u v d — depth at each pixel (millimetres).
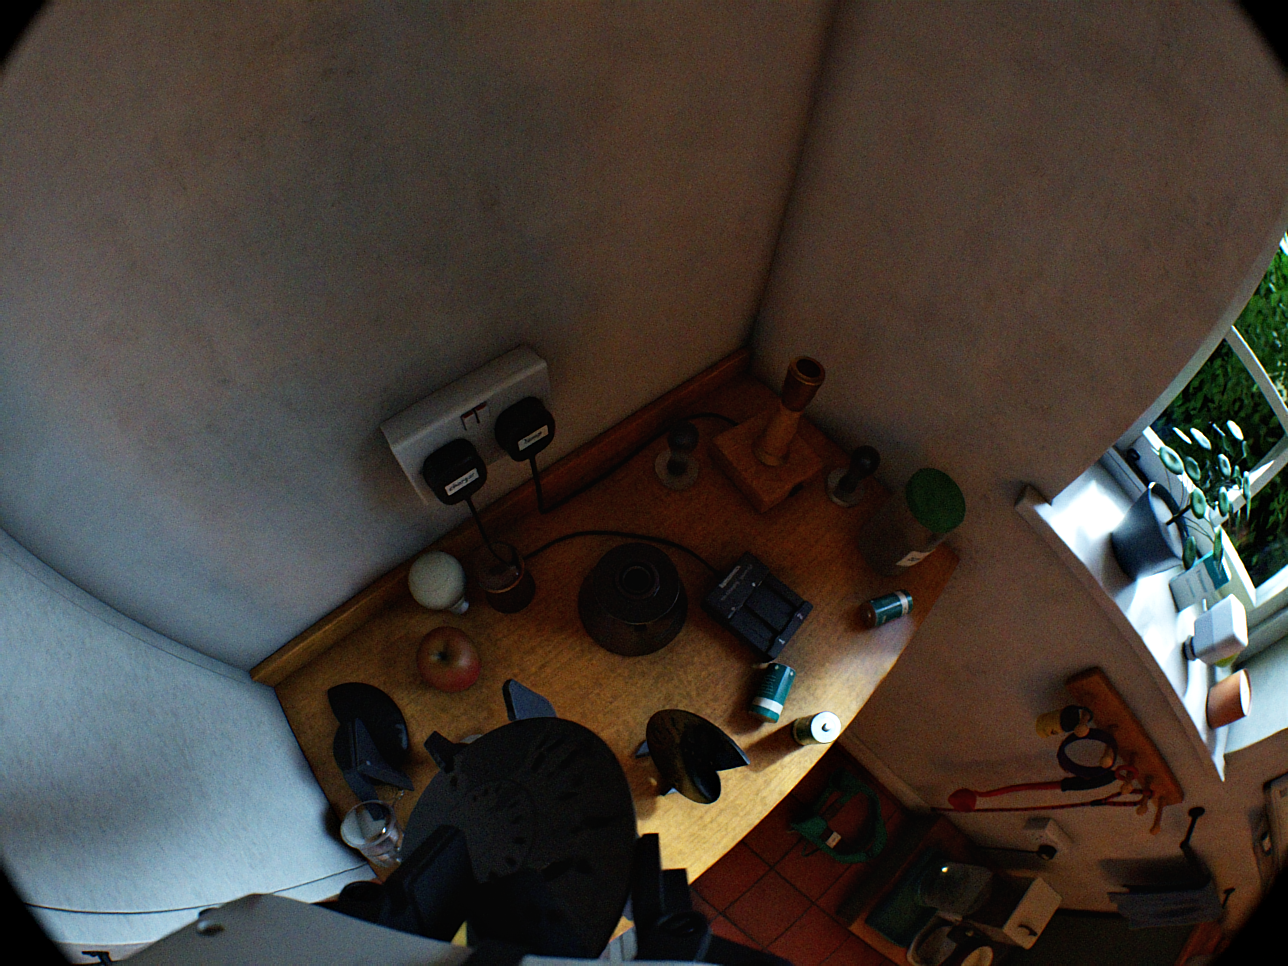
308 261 213
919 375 503
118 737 132
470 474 369
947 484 471
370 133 187
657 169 350
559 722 161
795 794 1098
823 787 1107
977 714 674
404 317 293
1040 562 461
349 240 225
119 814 88
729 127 360
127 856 70
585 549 550
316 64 135
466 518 511
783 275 588
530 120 247
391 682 438
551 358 434
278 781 293
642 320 490
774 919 866
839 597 532
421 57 171
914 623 513
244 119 128
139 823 100
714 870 967
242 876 154
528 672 463
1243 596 261
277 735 349
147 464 190
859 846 973
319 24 118
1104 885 406
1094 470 458
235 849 171
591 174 313
